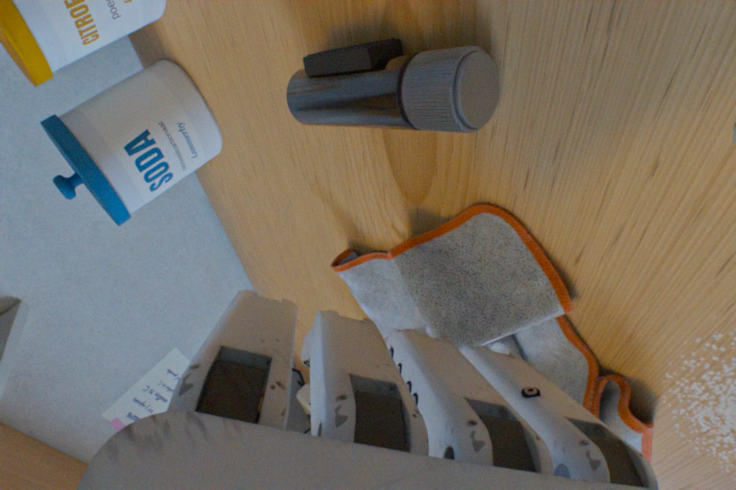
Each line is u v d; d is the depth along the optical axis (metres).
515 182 0.176
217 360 0.056
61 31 0.252
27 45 0.239
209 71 0.322
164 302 0.629
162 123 0.342
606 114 0.131
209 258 0.657
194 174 0.569
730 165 0.113
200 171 0.519
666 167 0.127
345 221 0.314
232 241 0.630
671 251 0.143
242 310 0.080
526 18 0.130
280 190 0.368
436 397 0.071
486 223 0.201
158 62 0.362
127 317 0.590
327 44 0.206
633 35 0.112
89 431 0.626
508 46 0.141
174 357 0.695
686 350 0.163
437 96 0.139
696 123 0.114
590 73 0.127
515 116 0.156
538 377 0.092
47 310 0.495
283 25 0.221
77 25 0.258
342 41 0.197
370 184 0.258
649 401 0.197
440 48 0.161
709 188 0.121
